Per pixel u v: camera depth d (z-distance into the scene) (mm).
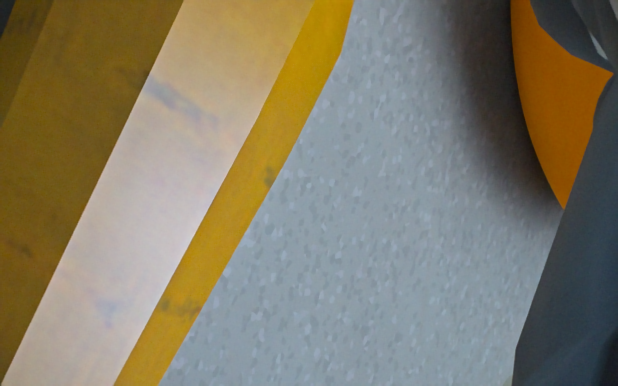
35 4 116
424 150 197
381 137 187
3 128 111
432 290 209
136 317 113
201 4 109
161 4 109
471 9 199
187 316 122
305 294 180
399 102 188
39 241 109
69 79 110
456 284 215
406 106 190
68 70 110
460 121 204
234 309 167
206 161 113
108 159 108
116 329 112
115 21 110
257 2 113
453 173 206
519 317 238
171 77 109
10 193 110
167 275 114
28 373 109
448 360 219
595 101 176
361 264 190
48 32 112
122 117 108
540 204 234
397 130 190
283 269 174
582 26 60
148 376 120
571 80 180
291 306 178
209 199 114
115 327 112
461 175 208
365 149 184
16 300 108
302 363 183
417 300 206
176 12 108
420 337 209
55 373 110
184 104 111
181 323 121
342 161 180
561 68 182
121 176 109
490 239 221
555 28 62
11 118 111
